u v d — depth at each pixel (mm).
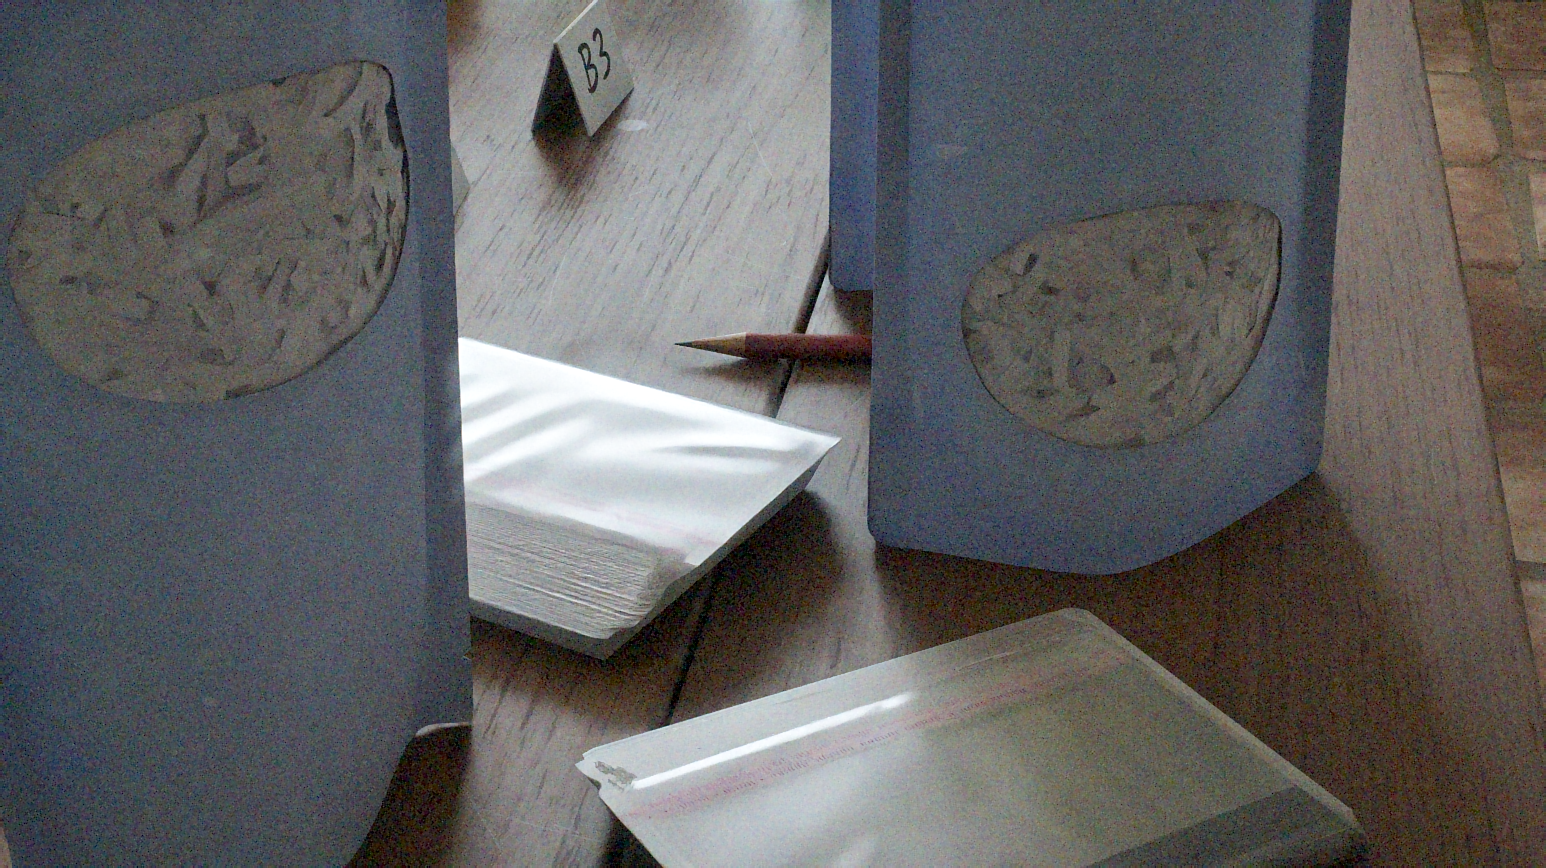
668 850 495
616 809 507
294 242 454
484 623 602
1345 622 595
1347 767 544
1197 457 618
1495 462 662
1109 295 592
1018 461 609
